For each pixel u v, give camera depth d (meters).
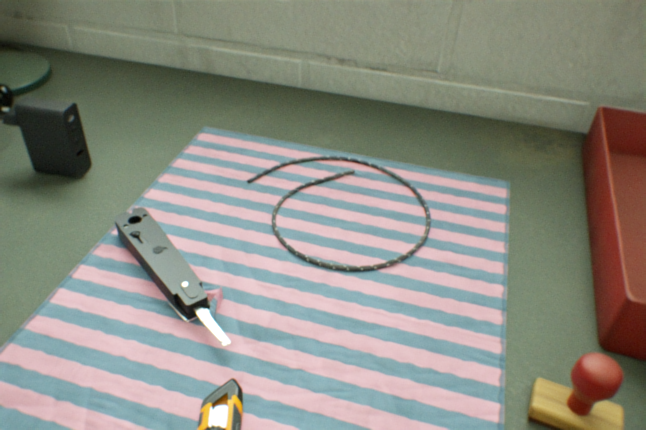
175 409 0.407
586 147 0.681
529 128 0.752
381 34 0.766
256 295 0.499
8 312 0.477
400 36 0.760
